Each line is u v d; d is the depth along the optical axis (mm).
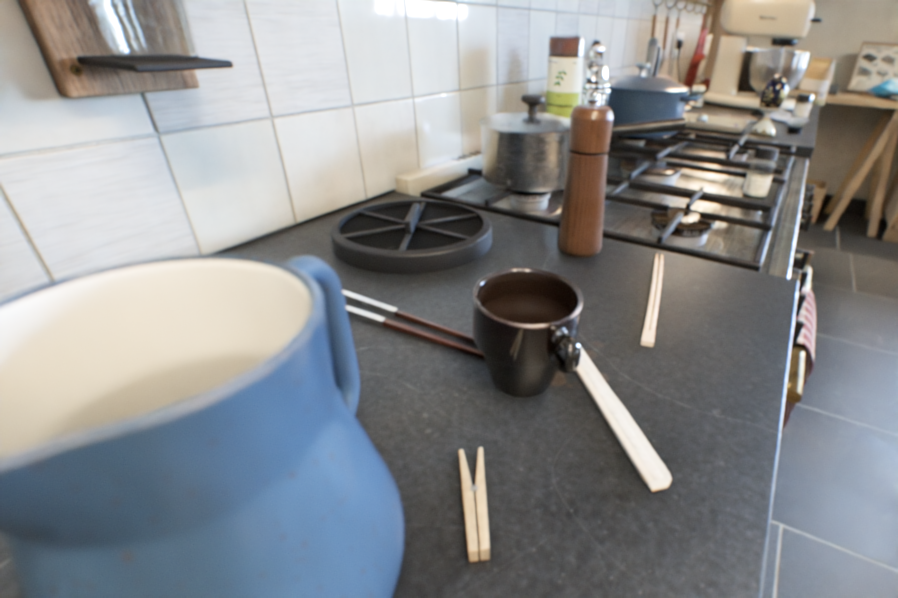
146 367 174
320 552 150
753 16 1717
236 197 558
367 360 398
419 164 821
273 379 121
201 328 179
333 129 648
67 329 152
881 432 1695
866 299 2557
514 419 347
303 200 638
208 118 507
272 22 538
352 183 703
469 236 587
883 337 2238
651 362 414
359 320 450
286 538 140
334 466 155
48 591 123
